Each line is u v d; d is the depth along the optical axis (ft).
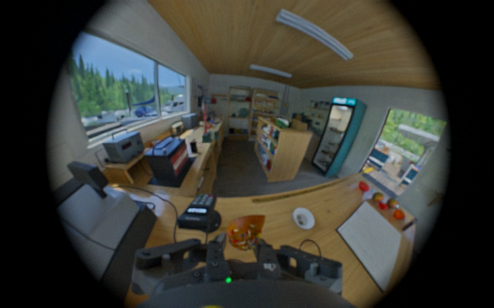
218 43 3.578
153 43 1.555
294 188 5.374
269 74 8.133
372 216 0.837
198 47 3.752
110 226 0.264
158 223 0.789
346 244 0.646
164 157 1.352
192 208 0.701
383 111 2.975
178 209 1.060
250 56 5.005
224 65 6.719
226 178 5.753
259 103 10.526
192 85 5.431
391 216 0.690
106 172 0.936
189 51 3.881
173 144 1.715
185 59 3.771
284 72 6.911
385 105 2.788
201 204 0.802
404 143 56.999
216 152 7.148
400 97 1.848
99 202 0.291
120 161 1.078
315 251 0.684
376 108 3.401
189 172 1.937
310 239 0.831
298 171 7.043
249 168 6.961
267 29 2.448
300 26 1.865
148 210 0.716
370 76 2.695
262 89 10.393
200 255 0.171
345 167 5.864
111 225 0.275
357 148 4.986
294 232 0.947
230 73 8.911
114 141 0.933
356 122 4.398
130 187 1.063
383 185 4.788
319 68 4.536
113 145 0.923
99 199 0.307
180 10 1.269
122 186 0.994
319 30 1.745
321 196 1.494
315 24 1.617
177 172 1.655
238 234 0.268
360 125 4.610
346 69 3.352
